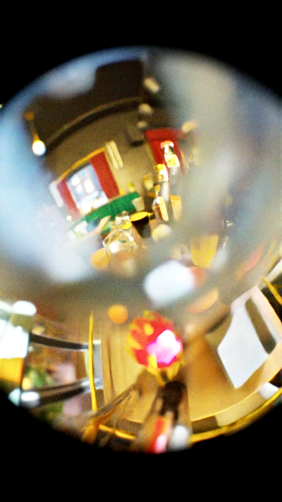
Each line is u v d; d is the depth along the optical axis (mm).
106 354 99
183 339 107
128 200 2083
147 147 1316
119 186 1819
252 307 68
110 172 1554
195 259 194
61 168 1040
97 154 1144
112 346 117
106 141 1006
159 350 65
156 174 1754
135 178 1838
